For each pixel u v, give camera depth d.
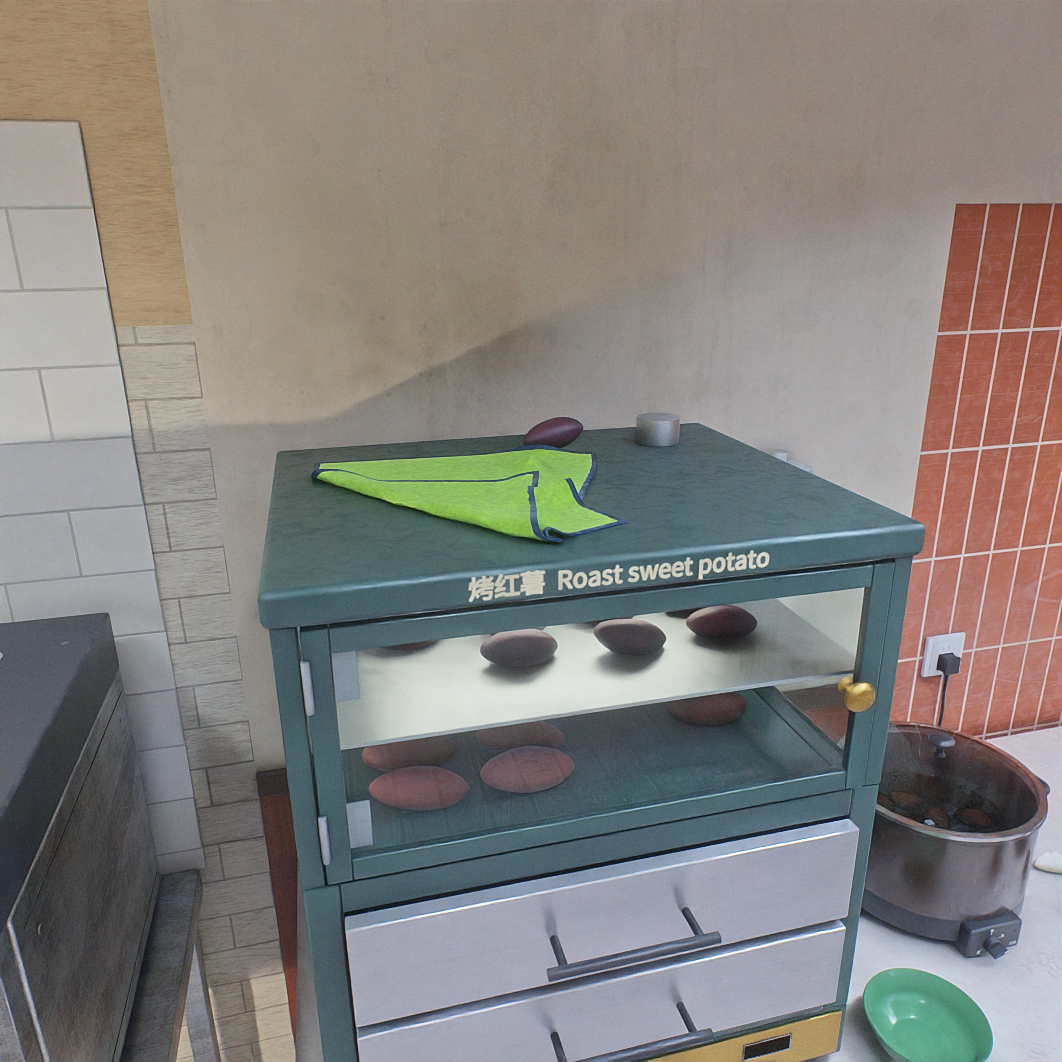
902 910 1.227
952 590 1.626
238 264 1.134
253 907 1.459
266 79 1.075
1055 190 1.407
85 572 1.209
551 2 1.129
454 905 0.807
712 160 1.249
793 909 0.917
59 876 0.897
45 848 0.865
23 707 0.943
